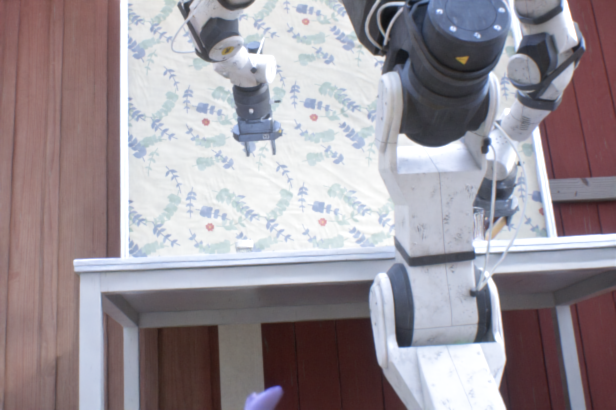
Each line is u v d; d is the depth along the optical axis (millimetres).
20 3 2633
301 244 2286
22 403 2232
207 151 2377
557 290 2160
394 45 1250
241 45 1627
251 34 2498
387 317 1264
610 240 1559
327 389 2276
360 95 2430
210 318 2173
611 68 2597
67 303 2322
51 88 2524
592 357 2302
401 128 1221
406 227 1278
